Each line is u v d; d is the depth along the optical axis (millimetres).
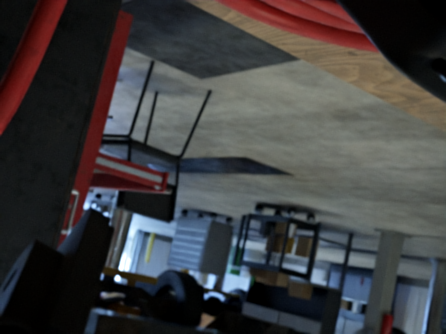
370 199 6820
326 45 611
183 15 3040
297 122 4463
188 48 3471
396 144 4446
